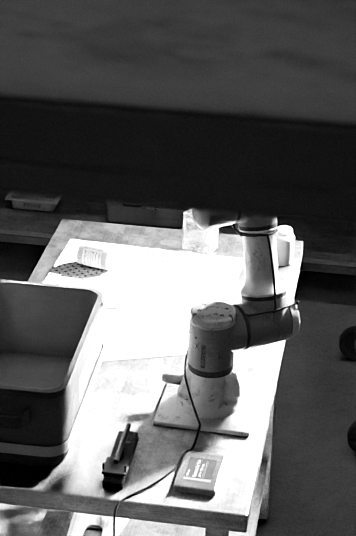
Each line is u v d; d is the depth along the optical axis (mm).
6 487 2655
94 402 2907
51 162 818
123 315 3204
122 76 801
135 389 2952
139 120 798
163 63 794
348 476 4066
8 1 792
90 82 806
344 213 803
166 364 3040
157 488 2660
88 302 2964
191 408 2848
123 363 3039
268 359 3066
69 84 808
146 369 3020
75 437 2797
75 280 3345
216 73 791
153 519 2632
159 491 2652
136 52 793
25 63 807
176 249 3503
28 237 4976
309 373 4539
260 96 793
